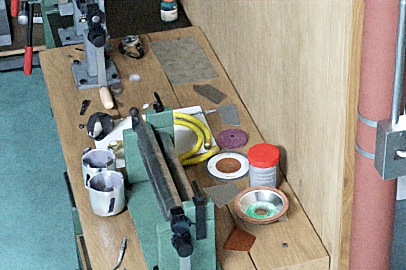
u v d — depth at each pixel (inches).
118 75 107.94
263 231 86.02
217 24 110.47
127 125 100.22
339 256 83.16
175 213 76.79
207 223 77.94
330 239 82.86
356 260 79.59
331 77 76.53
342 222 81.38
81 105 103.44
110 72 108.45
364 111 72.70
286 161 92.08
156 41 115.59
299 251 83.79
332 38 74.99
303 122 85.20
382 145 71.51
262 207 88.46
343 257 83.34
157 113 88.27
